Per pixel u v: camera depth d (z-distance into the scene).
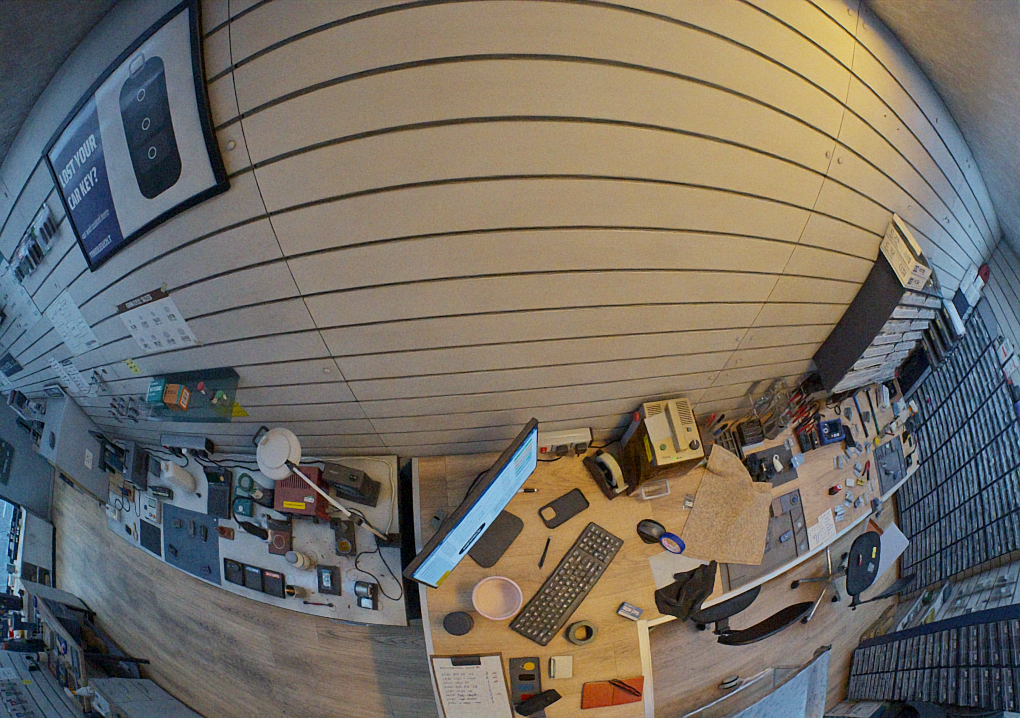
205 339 0.728
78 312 0.461
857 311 0.847
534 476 1.339
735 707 1.187
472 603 1.088
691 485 1.312
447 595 1.100
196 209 0.457
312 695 1.261
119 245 0.403
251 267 0.605
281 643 1.449
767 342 1.003
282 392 0.948
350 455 1.315
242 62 0.282
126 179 0.303
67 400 0.723
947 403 1.204
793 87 0.368
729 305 0.848
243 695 1.054
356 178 0.512
